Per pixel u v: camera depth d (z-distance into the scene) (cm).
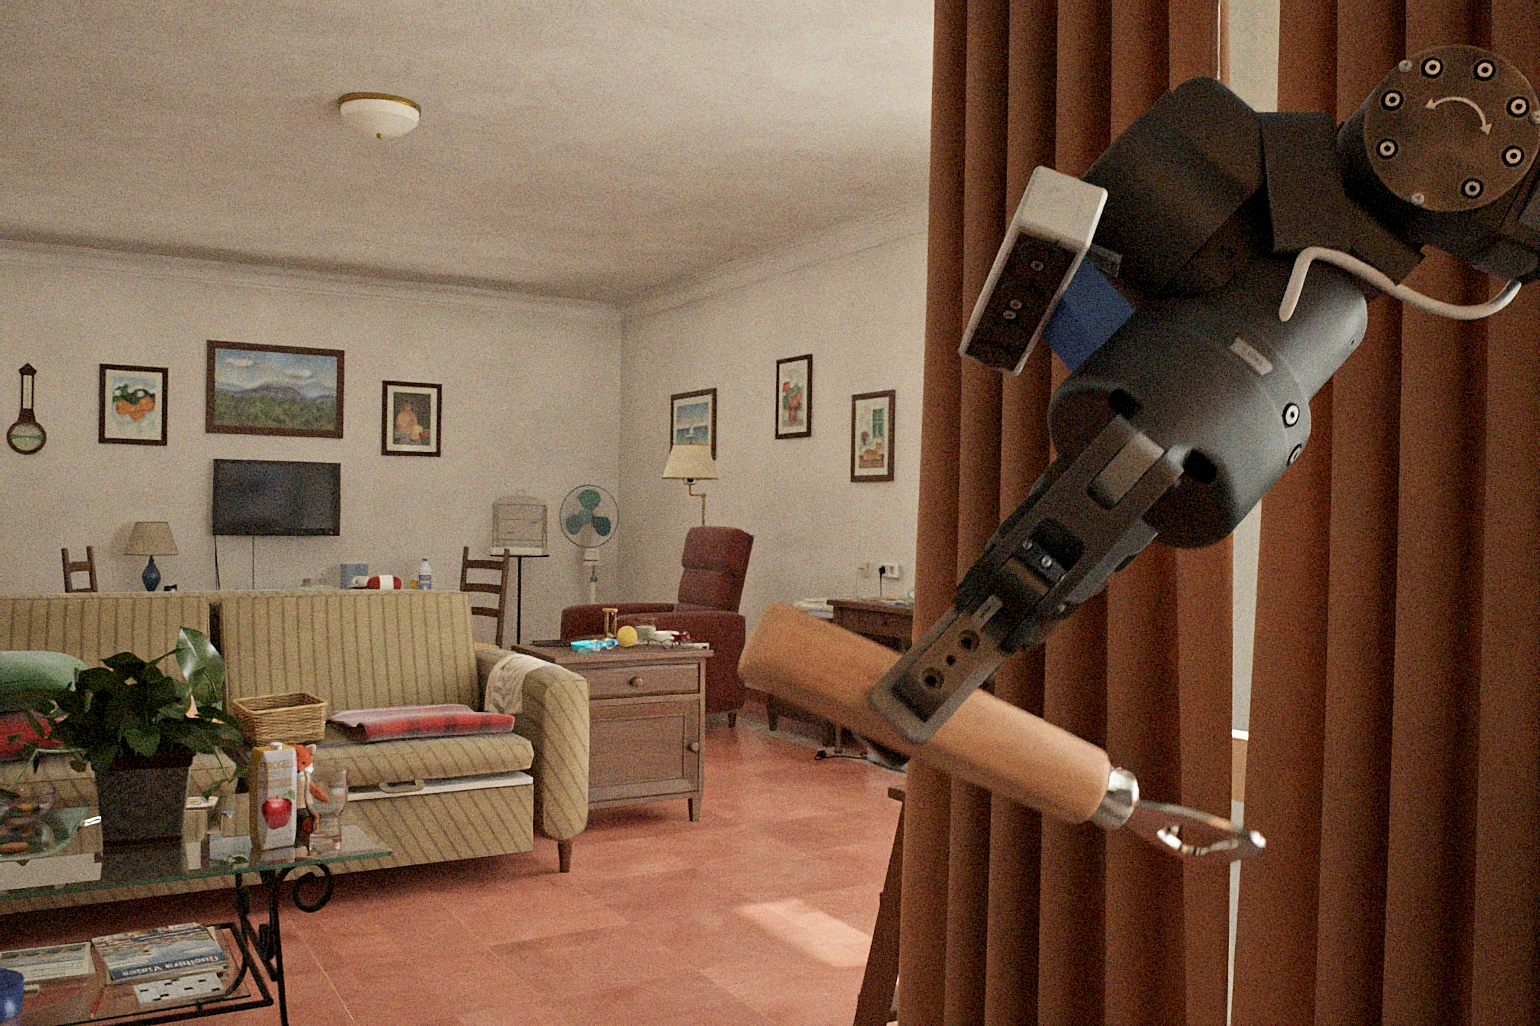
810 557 700.5
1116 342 41.6
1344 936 113.6
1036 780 37.6
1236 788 145.8
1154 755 140.3
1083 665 146.0
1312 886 122.3
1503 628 101.0
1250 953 125.2
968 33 161.4
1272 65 186.0
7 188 597.5
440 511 860.7
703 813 466.0
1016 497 152.4
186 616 381.8
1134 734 138.7
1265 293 41.9
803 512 707.3
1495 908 101.1
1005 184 160.8
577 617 680.8
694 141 510.2
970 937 160.7
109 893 317.8
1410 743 107.3
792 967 307.9
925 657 36.2
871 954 229.2
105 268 752.6
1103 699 148.8
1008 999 152.2
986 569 35.8
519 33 396.7
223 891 359.8
